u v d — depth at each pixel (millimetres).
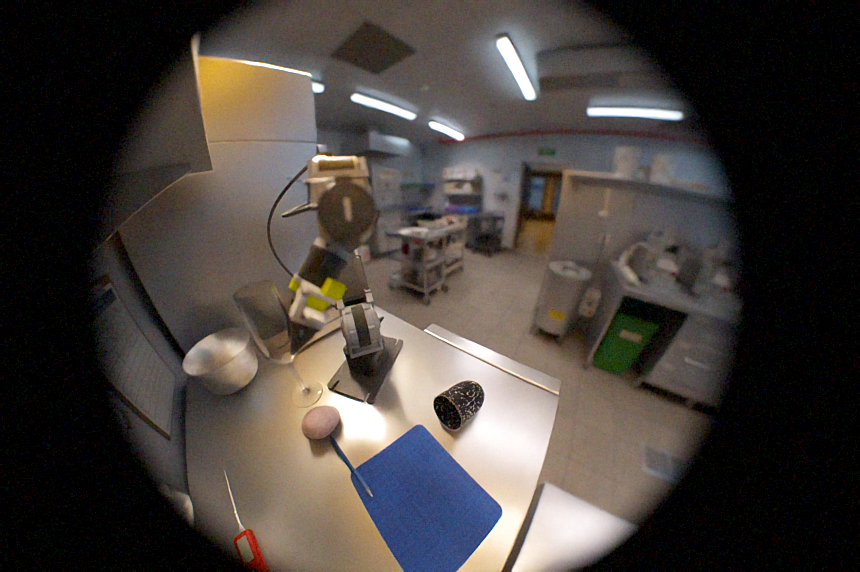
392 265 3800
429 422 346
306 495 218
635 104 1382
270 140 463
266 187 502
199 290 425
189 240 380
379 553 160
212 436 269
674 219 1025
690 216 929
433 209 5072
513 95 1921
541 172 8890
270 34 802
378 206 4413
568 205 1601
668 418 831
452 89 1922
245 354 375
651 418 879
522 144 3483
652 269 1022
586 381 1288
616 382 1216
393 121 3018
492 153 3963
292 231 608
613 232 1407
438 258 2539
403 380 441
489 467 262
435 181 5221
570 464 800
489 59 1299
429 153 4989
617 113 1621
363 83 1723
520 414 343
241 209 466
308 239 661
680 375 833
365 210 192
